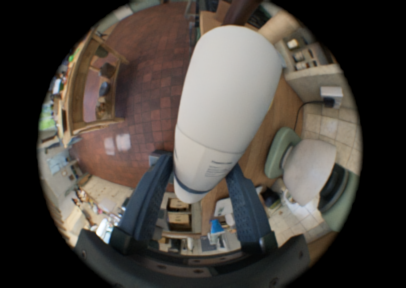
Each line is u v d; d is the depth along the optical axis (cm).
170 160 6.8
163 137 101.5
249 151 17.4
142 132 94.4
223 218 34.5
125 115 79.4
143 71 57.9
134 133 92.7
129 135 92.2
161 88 75.8
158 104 83.9
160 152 97.5
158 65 59.0
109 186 103.3
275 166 16.7
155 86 73.0
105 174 112.5
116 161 104.3
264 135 16.3
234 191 5.1
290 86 9.8
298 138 14.5
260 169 20.8
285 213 19.8
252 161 18.8
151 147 104.5
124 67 41.7
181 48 49.7
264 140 16.8
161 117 91.2
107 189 91.8
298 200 5.9
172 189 140.2
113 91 43.8
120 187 121.0
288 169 11.4
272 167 16.5
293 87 9.1
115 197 85.8
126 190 115.6
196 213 89.9
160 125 94.9
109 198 74.3
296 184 7.6
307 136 14.6
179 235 58.9
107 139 84.7
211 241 41.7
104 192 79.0
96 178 100.2
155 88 74.2
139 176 122.1
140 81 64.3
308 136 13.9
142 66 53.0
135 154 105.0
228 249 27.0
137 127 90.4
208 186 5.4
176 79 73.6
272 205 18.0
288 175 11.0
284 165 14.6
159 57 52.2
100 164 99.4
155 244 17.8
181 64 64.2
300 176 6.9
